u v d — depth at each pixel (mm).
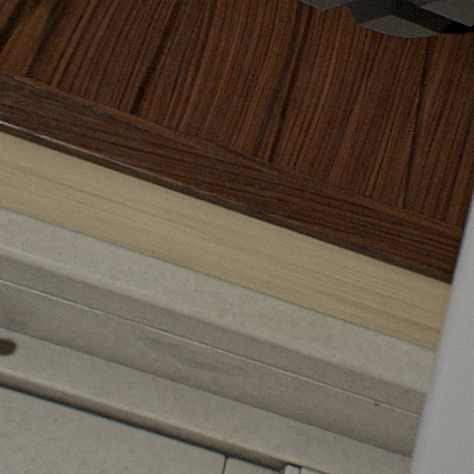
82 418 522
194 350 477
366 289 519
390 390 458
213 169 525
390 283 526
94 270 433
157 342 479
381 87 618
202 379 513
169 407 519
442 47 657
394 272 531
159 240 499
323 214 528
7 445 503
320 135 578
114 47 571
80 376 515
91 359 522
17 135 508
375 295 518
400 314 515
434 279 536
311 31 632
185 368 504
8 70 537
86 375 516
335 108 595
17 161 503
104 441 518
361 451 536
